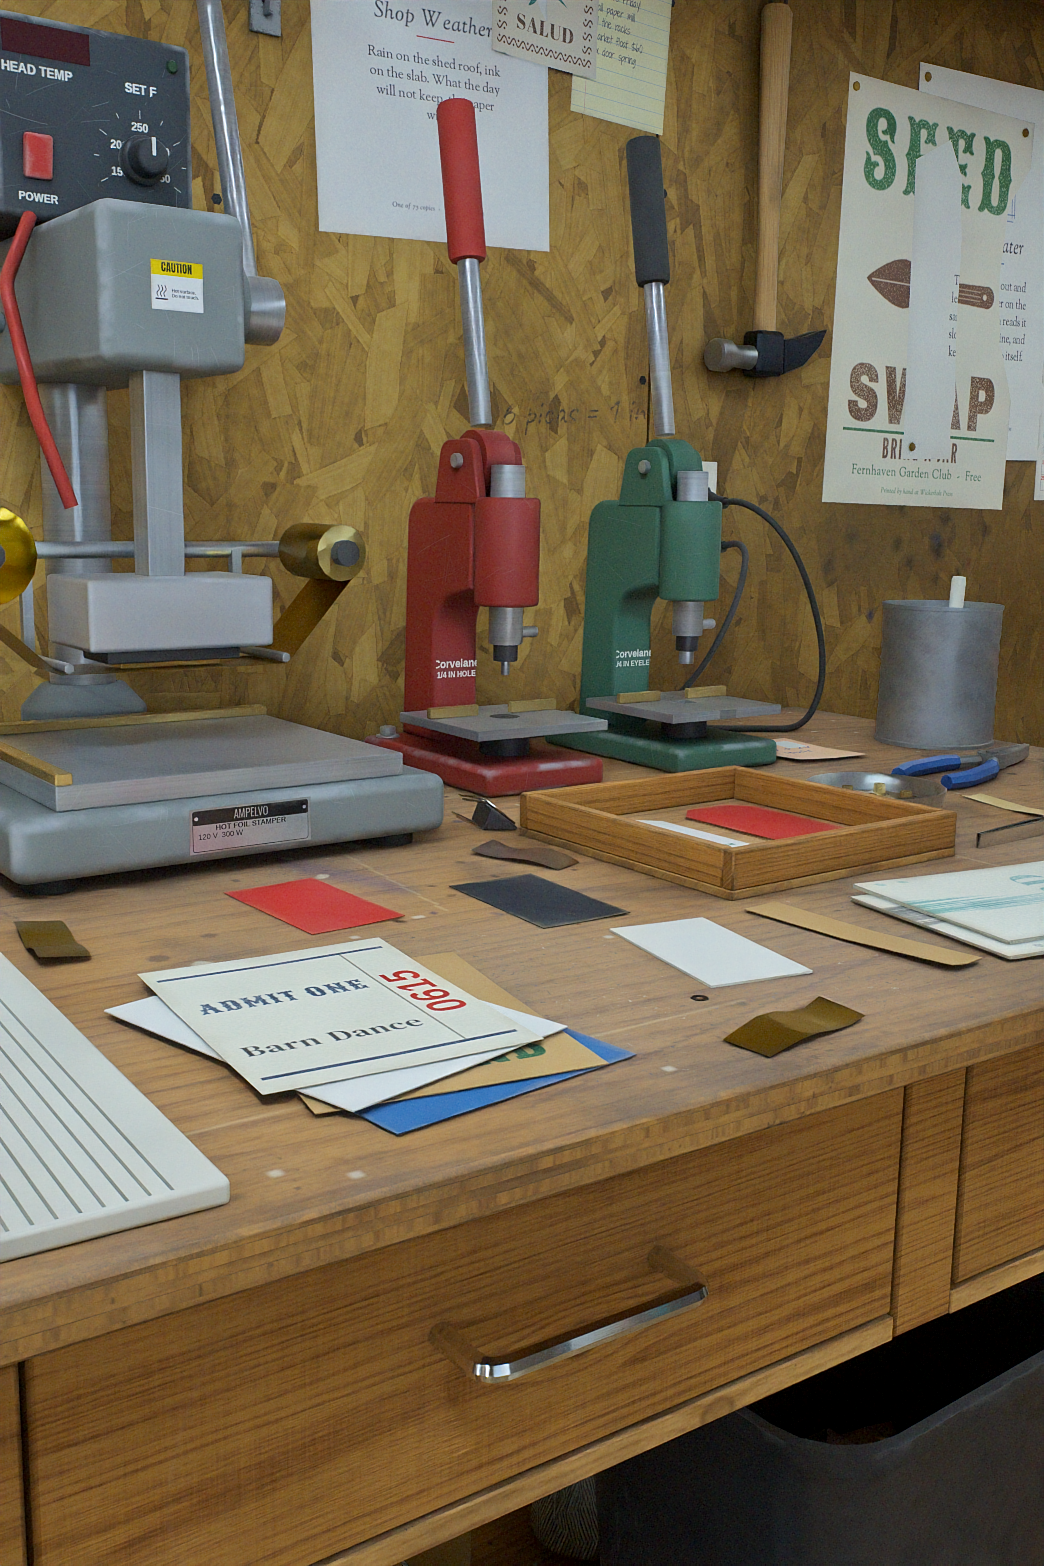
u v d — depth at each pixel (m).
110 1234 0.398
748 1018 0.574
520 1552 1.281
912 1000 0.599
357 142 1.122
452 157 1.025
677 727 1.136
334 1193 0.424
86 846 0.730
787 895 0.758
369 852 0.835
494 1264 0.533
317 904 0.725
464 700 1.109
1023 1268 0.728
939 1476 0.871
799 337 1.379
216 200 1.068
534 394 1.251
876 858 0.808
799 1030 0.552
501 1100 0.490
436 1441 0.530
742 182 1.344
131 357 0.787
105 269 0.772
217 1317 0.470
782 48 1.309
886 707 1.253
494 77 1.180
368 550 1.184
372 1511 0.518
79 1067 0.493
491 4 1.168
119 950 0.648
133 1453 0.460
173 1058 0.524
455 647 1.097
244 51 1.063
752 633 1.439
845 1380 1.195
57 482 0.807
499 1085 0.502
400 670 1.218
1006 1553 0.947
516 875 0.785
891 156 1.443
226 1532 0.485
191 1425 0.471
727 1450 0.875
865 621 1.528
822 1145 0.626
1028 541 1.659
